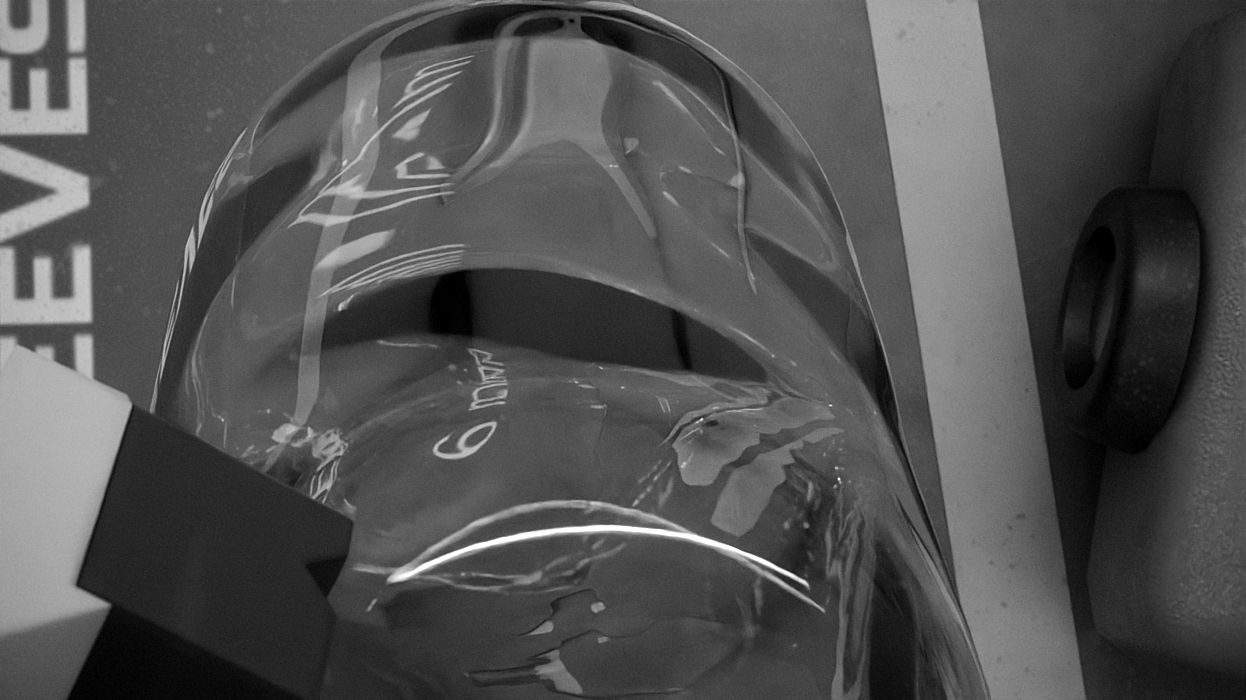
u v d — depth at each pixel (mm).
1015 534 395
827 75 394
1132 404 373
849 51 394
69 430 138
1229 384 370
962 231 395
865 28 395
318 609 137
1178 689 398
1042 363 397
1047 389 397
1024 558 395
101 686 131
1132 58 400
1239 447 369
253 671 131
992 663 394
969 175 396
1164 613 370
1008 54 397
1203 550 369
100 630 130
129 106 281
